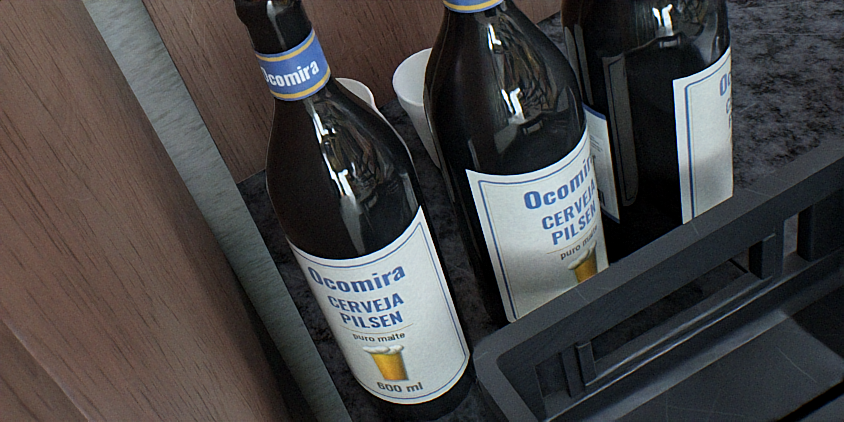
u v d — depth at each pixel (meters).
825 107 0.450
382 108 0.610
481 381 0.300
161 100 0.582
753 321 0.354
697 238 0.314
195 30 0.530
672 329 0.343
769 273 0.344
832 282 0.357
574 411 0.342
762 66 0.494
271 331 0.732
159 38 0.558
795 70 0.481
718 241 0.318
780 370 0.336
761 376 0.337
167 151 0.604
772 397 0.328
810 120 0.447
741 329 0.354
